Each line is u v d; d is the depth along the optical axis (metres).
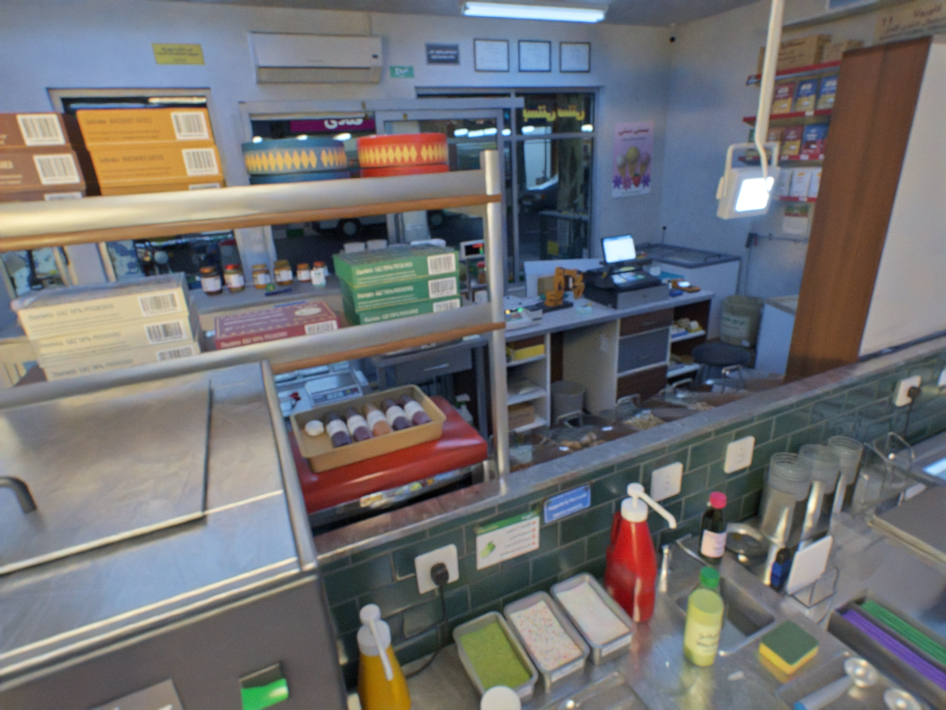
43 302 0.763
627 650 1.052
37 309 0.731
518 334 2.882
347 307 1.024
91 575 0.352
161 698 0.319
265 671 0.342
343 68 3.757
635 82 4.988
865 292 1.504
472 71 4.310
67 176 0.712
